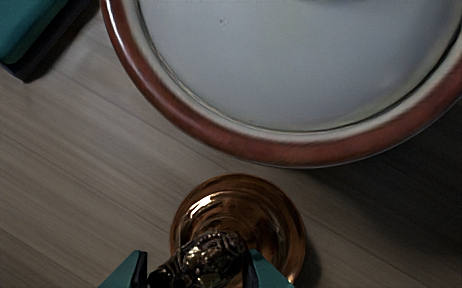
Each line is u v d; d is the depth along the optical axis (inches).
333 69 7.25
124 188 13.68
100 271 13.58
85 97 13.94
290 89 7.37
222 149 7.64
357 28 7.15
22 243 13.79
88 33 14.06
